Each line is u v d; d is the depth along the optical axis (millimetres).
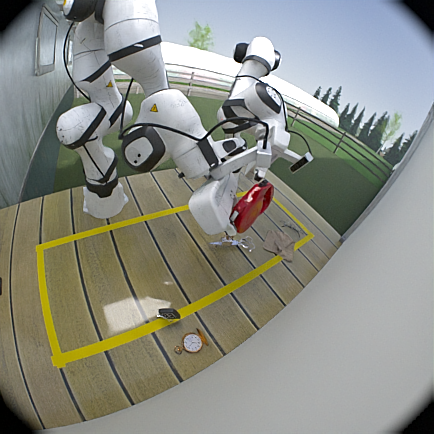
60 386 208
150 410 170
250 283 577
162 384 307
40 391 170
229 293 534
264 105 459
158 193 767
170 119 285
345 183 4259
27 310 291
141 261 530
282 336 218
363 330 76
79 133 343
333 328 116
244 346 353
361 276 166
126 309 415
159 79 322
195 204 318
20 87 575
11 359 179
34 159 1011
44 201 552
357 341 71
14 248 380
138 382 294
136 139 302
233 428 62
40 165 1169
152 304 448
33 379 182
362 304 107
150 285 485
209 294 516
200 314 465
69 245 478
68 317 338
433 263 54
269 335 289
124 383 281
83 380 247
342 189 3819
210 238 670
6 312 250
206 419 88
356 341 72
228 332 445
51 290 363
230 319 474
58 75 1649
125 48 210
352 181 4703
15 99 547
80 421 167
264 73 538
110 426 126
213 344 412
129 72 275
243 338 440
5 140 510
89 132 366
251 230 756
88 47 250
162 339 389
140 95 5444
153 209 695
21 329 249
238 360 250
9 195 570
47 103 1299
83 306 376
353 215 3025
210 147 319
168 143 314
